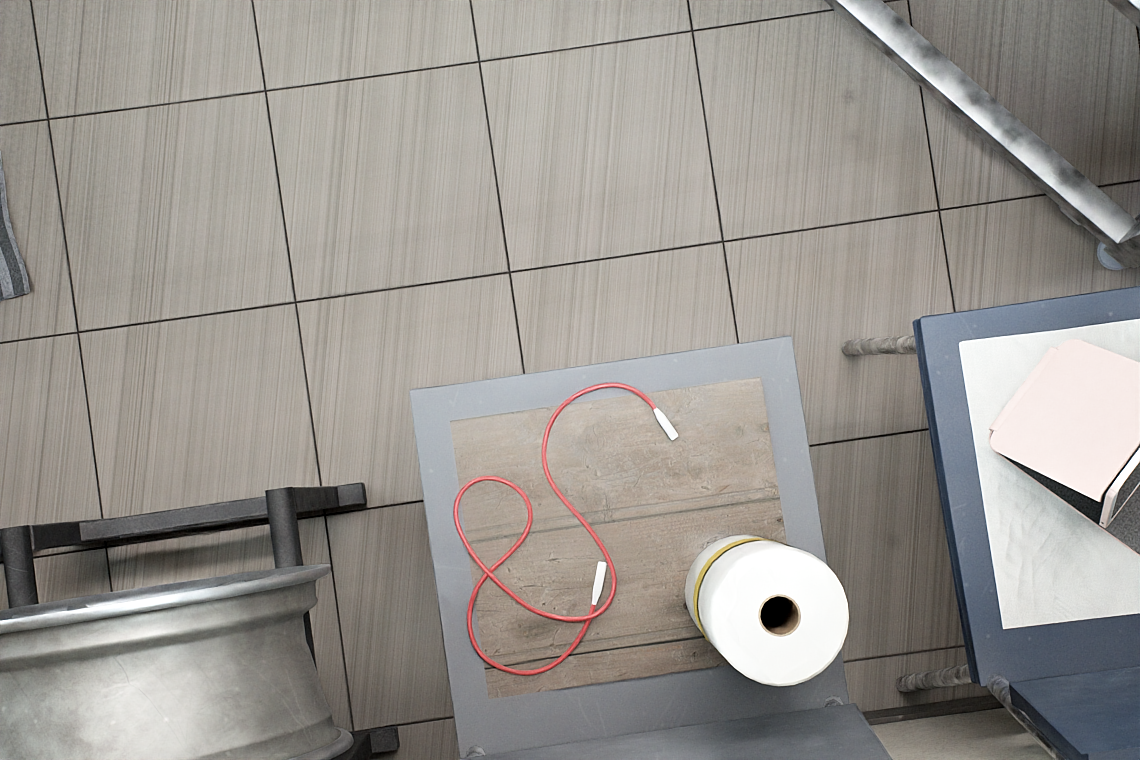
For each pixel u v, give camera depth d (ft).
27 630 5.435
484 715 6.523
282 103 8.265
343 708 8.109
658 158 8.247
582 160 8.247
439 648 8.121
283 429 8.180
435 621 8.128
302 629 6.096
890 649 8.117
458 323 8.206
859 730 5.893
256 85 8.273
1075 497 6.551
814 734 5.892
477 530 6.554
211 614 5.590
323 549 8.150
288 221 8.234
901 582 8.134
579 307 8.208
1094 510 6.549
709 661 6.525
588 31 8.282
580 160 8.247
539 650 6.528
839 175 8.240
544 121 8.258
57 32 8.286
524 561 6.547
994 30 8.276
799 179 8.240
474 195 8.240
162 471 8.170
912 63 7.893
